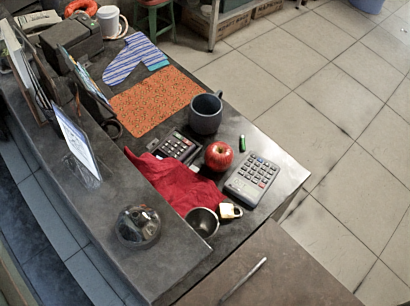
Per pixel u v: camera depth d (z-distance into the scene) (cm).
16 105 72.9
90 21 106.3
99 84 104.5
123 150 91.4
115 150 67.5
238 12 245.2
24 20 117.4
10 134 201.8
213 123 90.3
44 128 69.5
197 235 58.4
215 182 87.6
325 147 212.3
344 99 240.2
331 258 168.7
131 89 104.5
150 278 53.2
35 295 145.4
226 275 73.6
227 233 79.7
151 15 223.4
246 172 88.0
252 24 286.5
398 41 303.3
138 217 53.3
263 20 292.2
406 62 282.0
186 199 81.3
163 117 98.6
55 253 160.3
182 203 80.3
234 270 74.4
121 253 55.4
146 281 52.9
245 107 227.1
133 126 96.1
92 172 62.3
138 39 118.5
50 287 149.2
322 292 71.6
